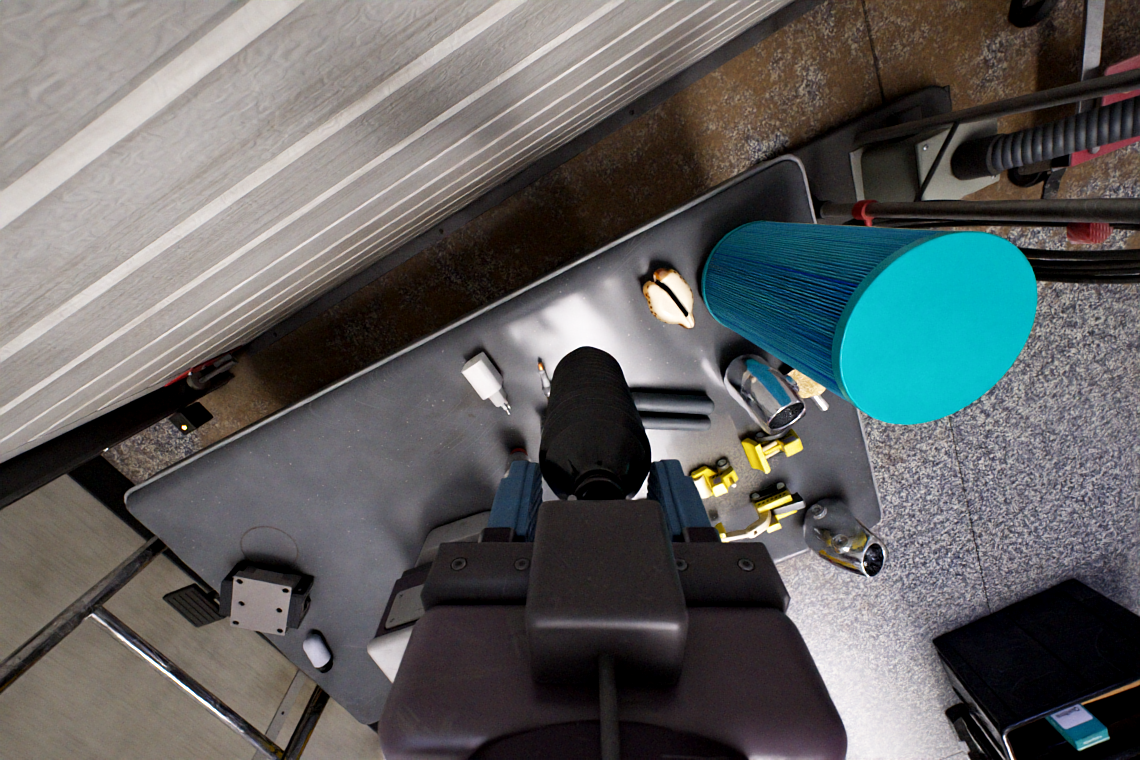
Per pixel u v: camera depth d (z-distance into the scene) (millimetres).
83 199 159
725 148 960
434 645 103
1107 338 1184
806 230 386
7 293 191
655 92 912
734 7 555
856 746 1839
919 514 1381
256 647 1284
